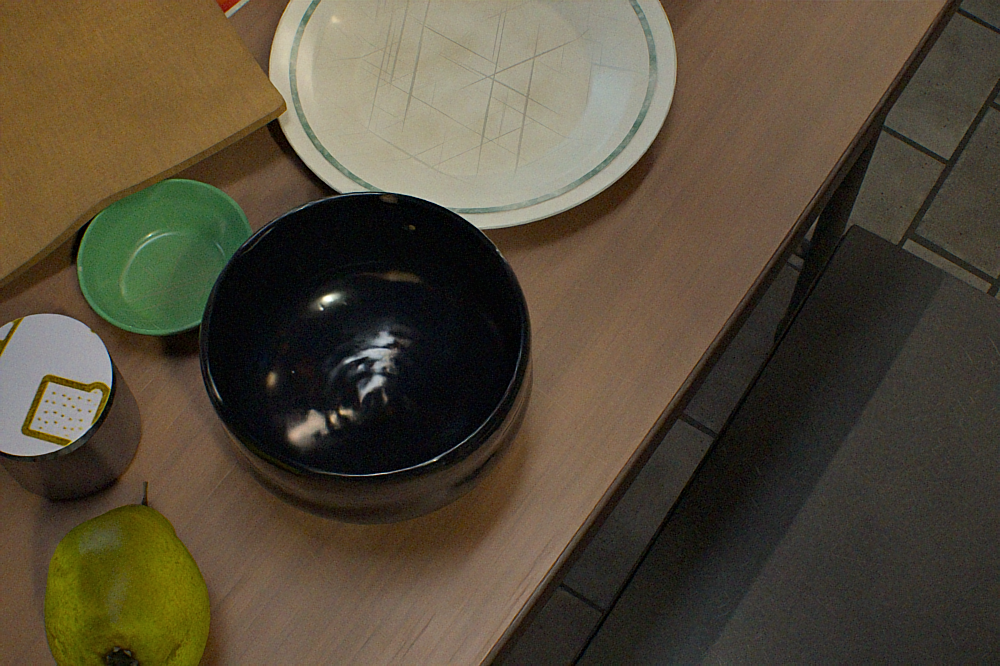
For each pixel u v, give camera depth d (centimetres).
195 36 66.6
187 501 57.4
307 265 57.5
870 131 66.2
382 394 57.9
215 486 57.6
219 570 56.1
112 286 60.9
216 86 64.2
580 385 59.5
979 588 83.8
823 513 86.2
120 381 55.8
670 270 61.9
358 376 58.2
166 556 49.7
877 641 82.5
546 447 58.3
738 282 61.6
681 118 65.4
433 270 58.1
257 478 53.4
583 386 59.5
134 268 61.7
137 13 67.8
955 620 83.0
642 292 61.4
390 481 49.7
